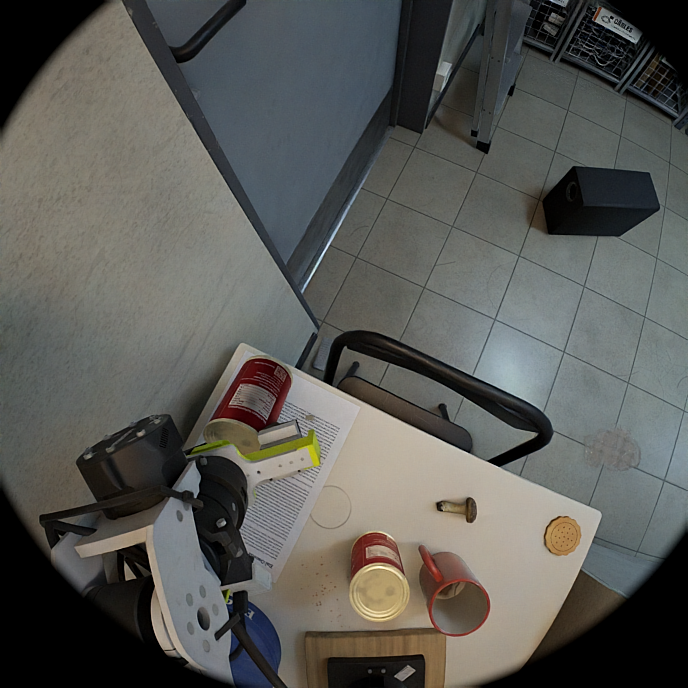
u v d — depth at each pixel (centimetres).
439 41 109.5
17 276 20.8
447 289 136.3
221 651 14.3
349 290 136.4
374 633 45.2
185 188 33.6
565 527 48.7
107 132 22.8
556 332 131.8
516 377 127.7
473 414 124.5
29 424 26.1
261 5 49.4
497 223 143.4
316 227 125.6
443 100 159.9
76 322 27.7
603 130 156.6
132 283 32.4
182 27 39.0
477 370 128.5
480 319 133.3
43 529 30.9
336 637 44.4
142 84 23.5
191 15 39.2
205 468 25.8
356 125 116.6
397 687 39.1
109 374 34.4
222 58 48.3
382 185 148.0
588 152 153.0
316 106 83.8
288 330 93.0
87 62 18.6
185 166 32.2
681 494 114.8
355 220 144.0
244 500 26.5
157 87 24.9
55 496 32.1
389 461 52.3
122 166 25.5
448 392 126.6
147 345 38.8
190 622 13.6
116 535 16.1
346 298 135.6
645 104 162.3
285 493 51.1
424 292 136.1
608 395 125.5
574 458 120.0
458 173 149.5
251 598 47.2
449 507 49.0
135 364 38.1
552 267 138.5
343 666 41.8
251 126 63.6
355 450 52.7
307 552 49.0
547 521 49.7
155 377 43.1
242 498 25.8
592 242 141.3
